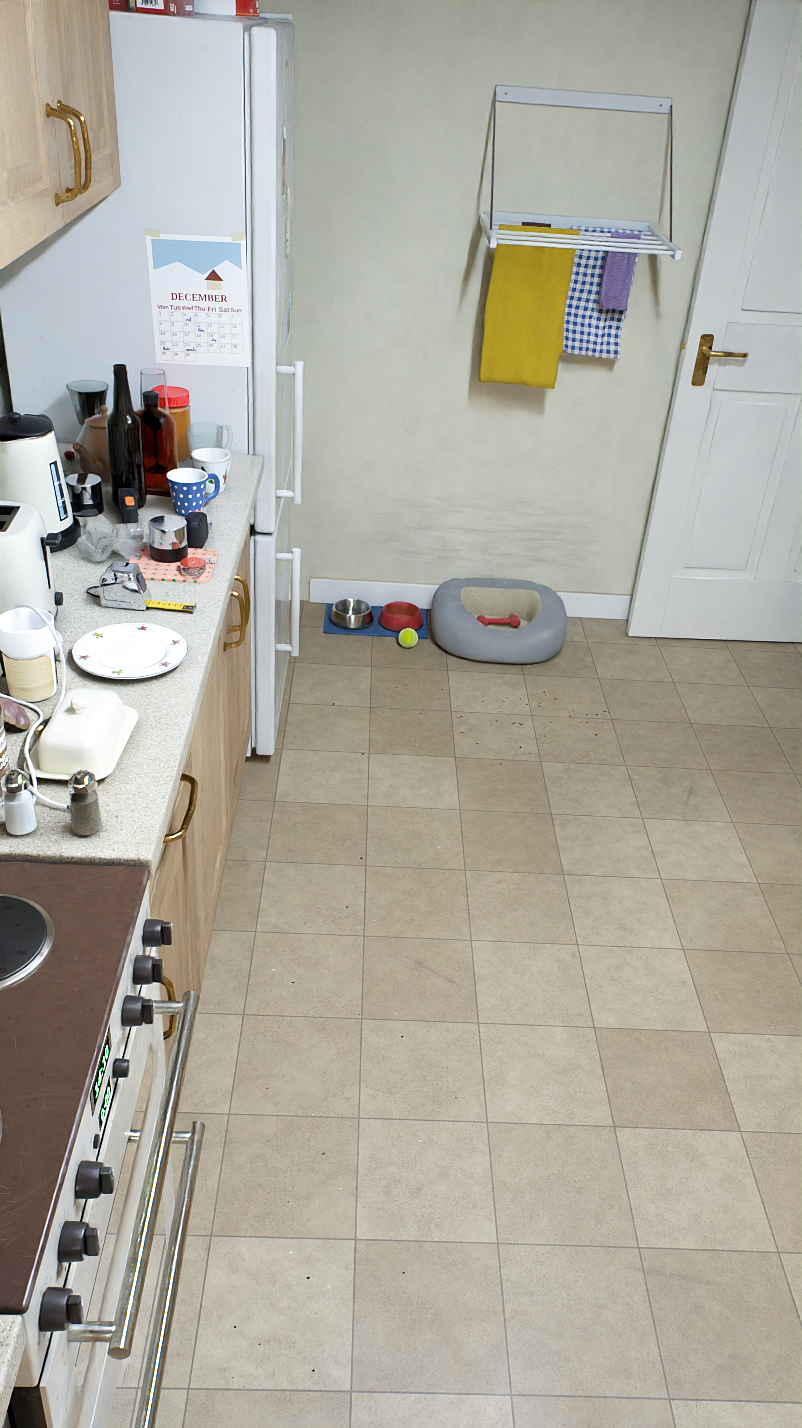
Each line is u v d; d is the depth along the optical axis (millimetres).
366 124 3198
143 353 2504
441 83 3147
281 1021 2355
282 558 2816
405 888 2735
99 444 2353
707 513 3694
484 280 3429
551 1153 2129
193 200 2338
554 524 3863
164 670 1733
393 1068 2271
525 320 3325
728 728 3468
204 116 2256
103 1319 1228
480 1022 2390
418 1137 2138
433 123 3200
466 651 3676
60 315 2458
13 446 1986
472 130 3211
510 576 3967
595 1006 2452
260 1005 2388
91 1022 1167
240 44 2192
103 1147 1190
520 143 3230
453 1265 1927
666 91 3167
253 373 2536
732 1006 2481
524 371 3406
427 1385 1760
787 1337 1865
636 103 3169
